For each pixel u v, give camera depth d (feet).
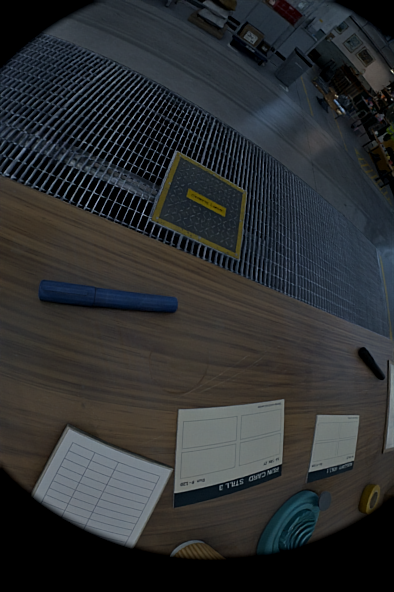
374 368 1.356
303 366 1.031
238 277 0.973
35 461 0.414
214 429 0.706
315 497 0.773
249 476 0.706
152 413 0.630
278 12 7.539
